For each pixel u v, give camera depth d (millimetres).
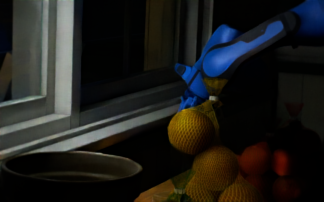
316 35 2077
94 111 2304
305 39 2084
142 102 2559
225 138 3121
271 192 2287
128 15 2551
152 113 2546
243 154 2324
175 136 2043
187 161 2824
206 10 2906
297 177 2340
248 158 2301
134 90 2605
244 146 3315
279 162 2293
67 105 2197
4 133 1947
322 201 2373
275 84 3577
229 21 3076
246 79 2168
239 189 2041
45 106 2170
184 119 2048
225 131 3114
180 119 2052
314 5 2075
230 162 2053
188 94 2348
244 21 3214
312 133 2571
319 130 3520
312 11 2073
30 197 1584
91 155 1796
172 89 2744
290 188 2270
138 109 2528
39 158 1778
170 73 2828
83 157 1799
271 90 3509
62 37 2180
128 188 1620
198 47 2901
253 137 3401
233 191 2055
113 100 2447
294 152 2317
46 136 2103
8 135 1959
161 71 2764
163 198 2242
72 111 2201
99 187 1577
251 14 3276
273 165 2298
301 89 3528
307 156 2543
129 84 2572
